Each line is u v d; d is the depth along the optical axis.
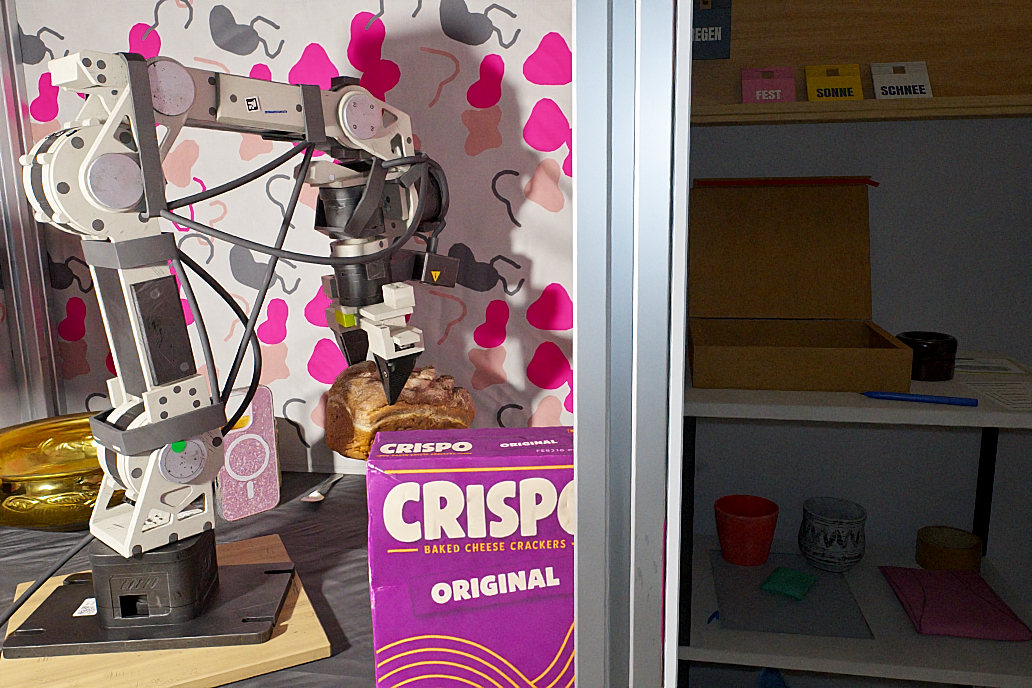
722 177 1.414
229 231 1.056
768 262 1.368
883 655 1.138
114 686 0.617
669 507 0.351
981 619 1.187
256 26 0.999
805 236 1.366
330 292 0.873
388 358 0.782
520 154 0.979
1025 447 1.408
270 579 0.758
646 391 0.342
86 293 1.106
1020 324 1.371
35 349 1.090
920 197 1.362
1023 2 1.260
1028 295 1.360
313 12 0.985
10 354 1.093
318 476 1.088
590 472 0.353
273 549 0.843
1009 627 1.166
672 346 0.337
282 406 1.092
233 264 1.064
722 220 1.394
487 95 0.971
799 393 1.130
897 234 1.380
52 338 1.115
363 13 0.976
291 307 1.063
